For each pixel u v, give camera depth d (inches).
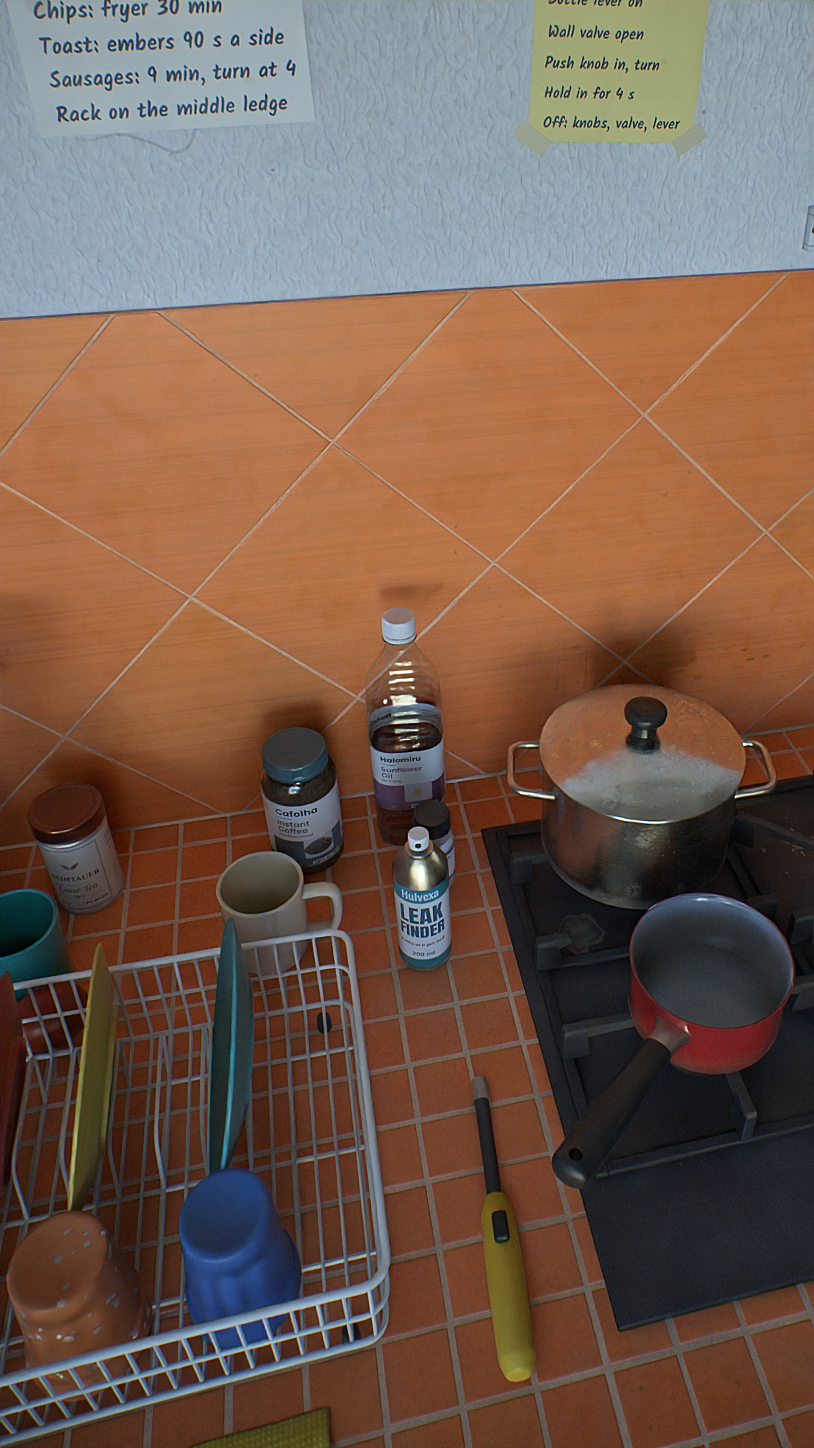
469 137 34.16
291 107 32.42
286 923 38.59
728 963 37.80
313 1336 29.75
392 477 39.78
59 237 32.94
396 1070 36.67
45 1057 35.98
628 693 42.33
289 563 40.76
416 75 32.79
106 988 30.78
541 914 42.06
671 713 40.91
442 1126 34.96
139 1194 32.26
